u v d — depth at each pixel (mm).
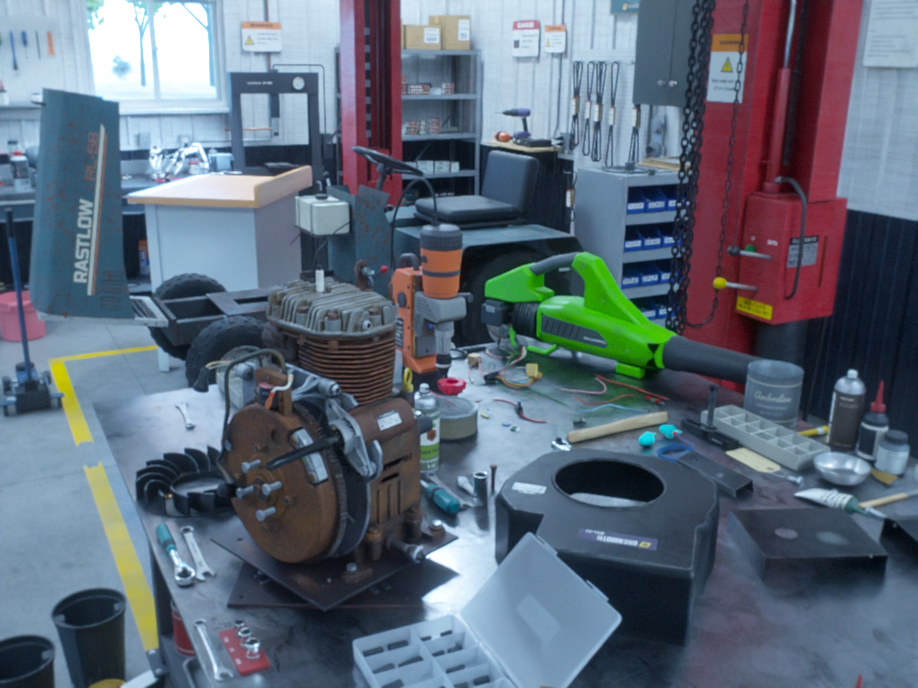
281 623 1412
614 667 1322
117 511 3621
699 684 1288
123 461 1963
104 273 3358
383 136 5642
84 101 3174
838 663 1338
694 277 3004
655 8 4917
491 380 2476
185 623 1409
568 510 1512
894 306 4228
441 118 7608
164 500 1726
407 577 1531
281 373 1396
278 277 5272
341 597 1412
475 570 1566
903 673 1318
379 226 3868
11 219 4135
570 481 1781
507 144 6510
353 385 1444
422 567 1562
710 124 2850
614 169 4210
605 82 5814
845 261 4434
